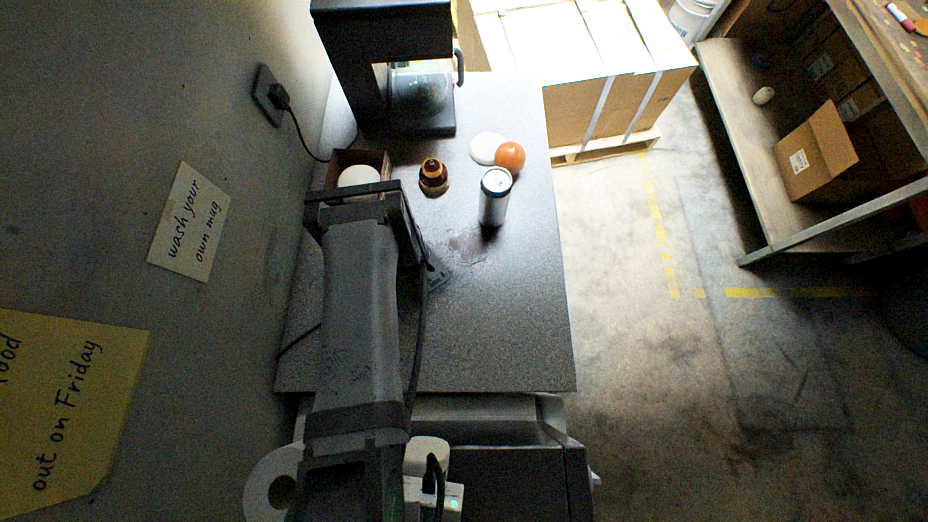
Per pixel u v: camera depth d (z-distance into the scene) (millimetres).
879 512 1288
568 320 686
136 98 378
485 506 396
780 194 1570
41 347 289
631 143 1928
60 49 304
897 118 1358
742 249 1705
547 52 1445
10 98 269
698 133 1978
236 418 543
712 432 1404
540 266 729
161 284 410
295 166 743
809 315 1577
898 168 1340
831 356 1508
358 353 220
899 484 1321
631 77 1430
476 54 1652
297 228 751
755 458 1366
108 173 348
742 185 1844
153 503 393
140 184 384
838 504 1301
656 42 1491
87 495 323
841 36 1734
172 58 426
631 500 1320
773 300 1606
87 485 322
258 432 601
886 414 1416
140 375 381
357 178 761
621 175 1876
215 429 497
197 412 463
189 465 448
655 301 1612
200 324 471
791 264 1672
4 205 266
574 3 1562
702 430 1407
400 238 309
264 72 609
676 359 1514
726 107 1768
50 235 297
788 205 1548
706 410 1435
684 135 1973
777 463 1358
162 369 410
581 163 1908
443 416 676
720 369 1495
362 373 213
